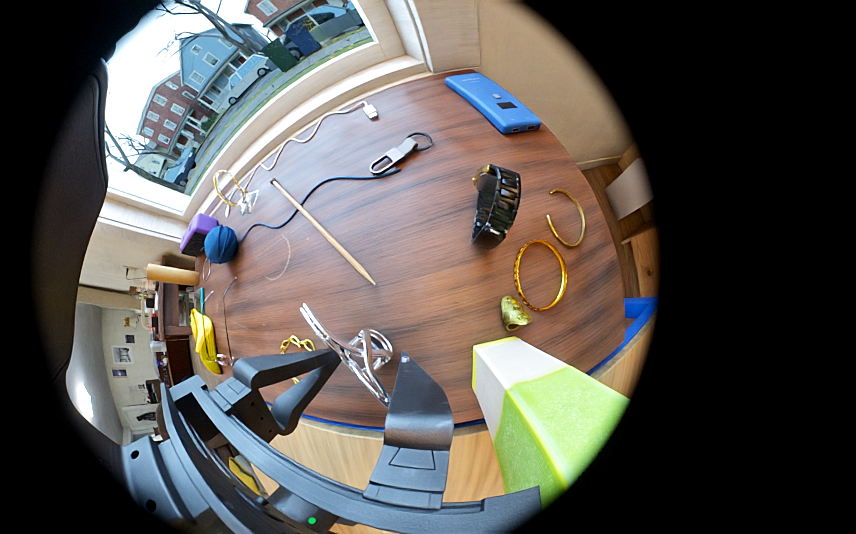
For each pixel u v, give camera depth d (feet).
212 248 0.770
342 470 0.415
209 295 1.020
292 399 0.265
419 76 0.539
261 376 0.209
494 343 0.300
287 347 0.627
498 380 0.165
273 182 0.822
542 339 0.237
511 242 0.331
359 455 0.411
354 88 0.662
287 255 0.702
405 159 0.512
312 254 0.638
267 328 0.698
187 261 2.295
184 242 1.086
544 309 0.240
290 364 0.260
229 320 0.879
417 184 0.490
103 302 1.878
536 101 0.394
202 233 1.033
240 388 0.190
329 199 0.646
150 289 1.804
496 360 0.222
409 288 0.458
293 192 0.762
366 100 0.671
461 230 0.409
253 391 0.191
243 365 0.220
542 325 0.246
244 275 0.848
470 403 0.301
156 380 6.761
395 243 0.498
